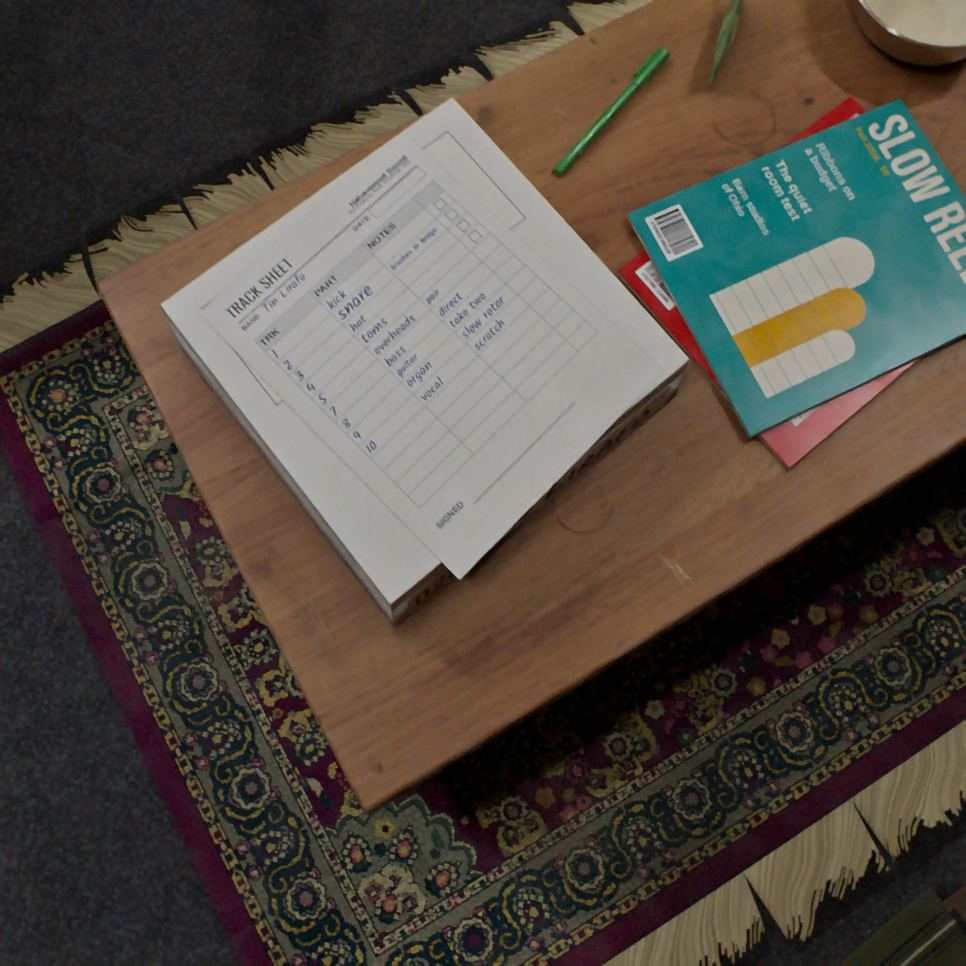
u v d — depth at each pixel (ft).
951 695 4.423
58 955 4.113
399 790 2.960
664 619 3.099
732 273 3.370
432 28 5.314
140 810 4.269
